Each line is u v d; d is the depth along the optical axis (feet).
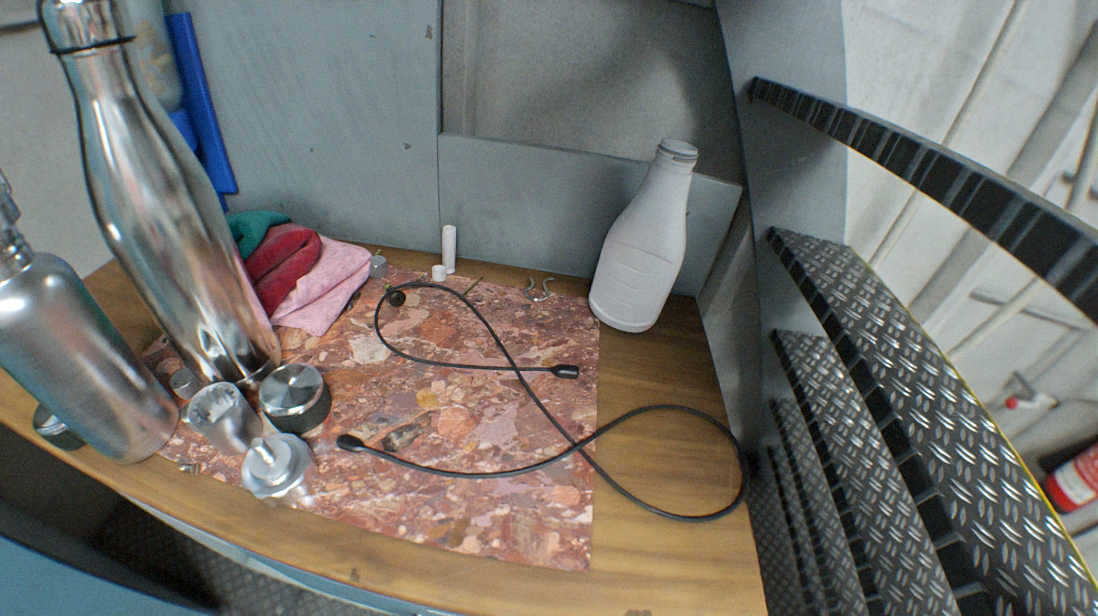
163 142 0.552
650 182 1.051
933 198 0.601
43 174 1.736
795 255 1.719
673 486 0.934
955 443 0.902
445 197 1.450
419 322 1.279
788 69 1.454
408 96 1.201
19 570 0.835
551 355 1.241
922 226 2.044
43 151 1.697
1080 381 2.685
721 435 1.072
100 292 1.146
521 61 1.826
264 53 1.111
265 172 1.440
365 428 0.946
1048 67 1.254
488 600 0.684
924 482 0.818
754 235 2.030
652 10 1.589
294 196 1.508
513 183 1.383
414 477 0.867
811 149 1.667
